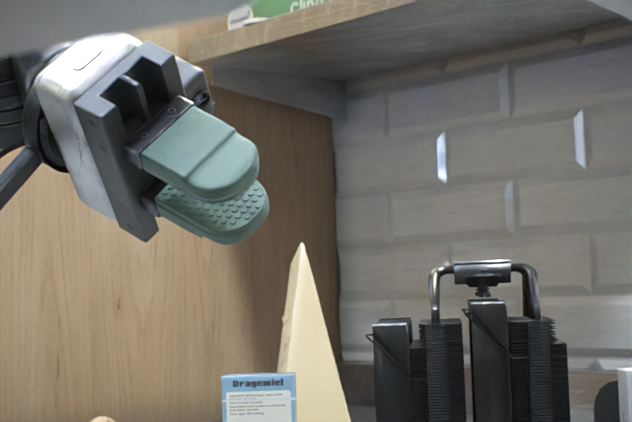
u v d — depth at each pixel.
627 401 0.815
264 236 1.676
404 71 1.669
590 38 1.438
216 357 1.605
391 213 1.686
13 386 1.406
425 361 0.846
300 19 1.418
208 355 1.596
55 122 0.599
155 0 0.162
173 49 1.596
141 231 0.626
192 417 1.572
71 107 0.577
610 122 1.412
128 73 0.583
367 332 1.714
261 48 1.497
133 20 0.173
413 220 1.651
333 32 1.417
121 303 1.513
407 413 0.835
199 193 0.564
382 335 0.839
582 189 1.440
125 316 1.515
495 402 0.828
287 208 1.707
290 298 1.324
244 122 1.667
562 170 1.467
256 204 0.591
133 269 1.529
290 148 1.720
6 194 0.611
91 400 1.474
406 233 1.660
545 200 1.481
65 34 0.181
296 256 1.337
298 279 1.288
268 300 1.672
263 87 1.654
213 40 1.548
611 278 1.407
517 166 1.516
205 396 1.588
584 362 1.436
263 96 1.653
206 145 0.576
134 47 0.593
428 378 0.853
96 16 0.170
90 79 0.580
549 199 1.477
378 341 0.839
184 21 0.175
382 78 1.702
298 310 1.278
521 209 1.509
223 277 1.623
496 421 0.827
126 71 0.582
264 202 0.592
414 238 1.651
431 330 0.871
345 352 1.754
